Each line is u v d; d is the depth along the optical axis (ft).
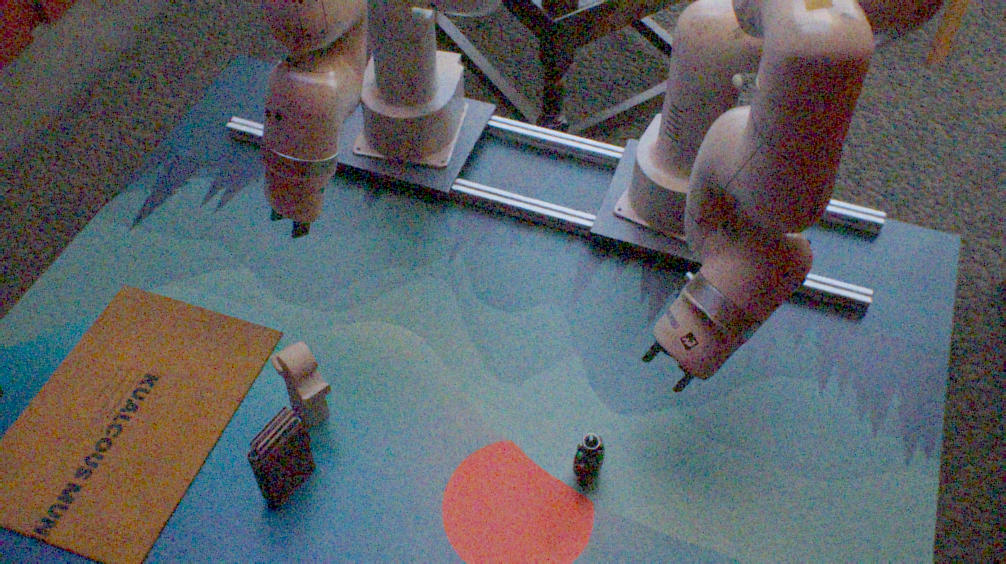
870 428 3.289
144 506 3.103
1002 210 7.359
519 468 3.194
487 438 3.267
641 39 8.763
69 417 3.318
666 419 3.312
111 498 3.122
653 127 3.781
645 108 7.854
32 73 7.710
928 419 3.312
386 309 3.626
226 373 3.428
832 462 3.206
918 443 3.252
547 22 6.652
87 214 7.386
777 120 2.437
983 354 6.514
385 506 3.109
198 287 3.700
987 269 6.988
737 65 3.191
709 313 2.847
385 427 3.297
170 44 8.738
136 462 3.204
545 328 3.565
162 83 8.386
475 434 3.277
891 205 7.402
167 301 3.640
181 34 8.833
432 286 3.697
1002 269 6.987
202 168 4.122
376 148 4.028
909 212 7.354
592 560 2.990
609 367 3.451
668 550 3.010
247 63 4.580
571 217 3.836
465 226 3.899
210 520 3.084
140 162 7.753
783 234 2.787
